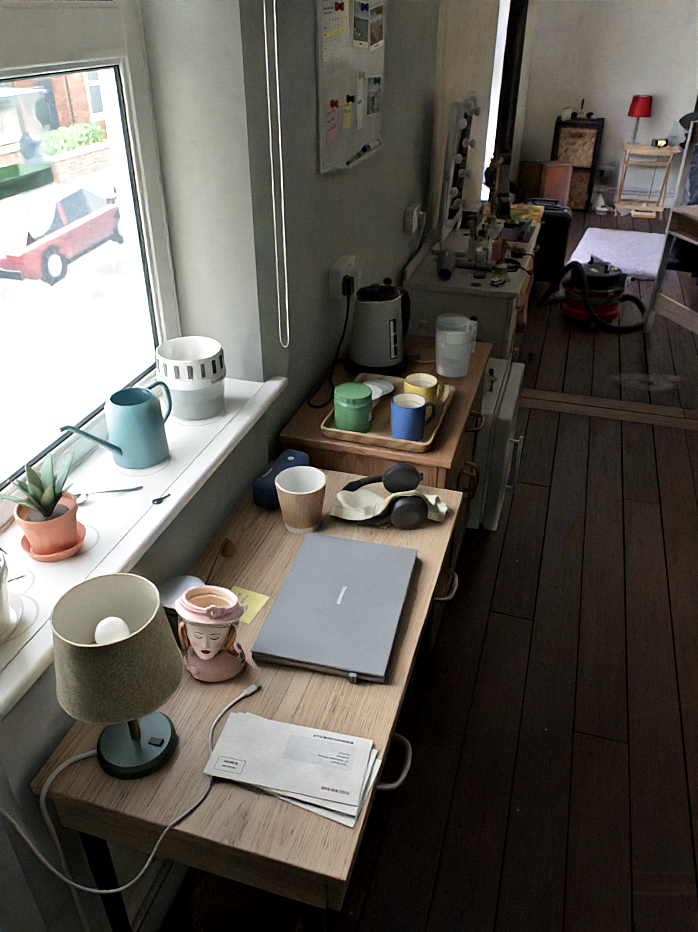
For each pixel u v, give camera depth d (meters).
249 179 1.459
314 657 1.194
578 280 4.375
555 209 4.810
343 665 1.180
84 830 1.092
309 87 1.682
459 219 3.432
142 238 1.512
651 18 6.387
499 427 2.453
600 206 6.961
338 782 1.020
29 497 1.105
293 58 1.569
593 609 2.392
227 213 1.509
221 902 1.495
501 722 2.015
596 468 3.118
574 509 2.865
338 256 2.093
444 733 1.984
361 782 1.021
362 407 1.717
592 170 6.712
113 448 1.336
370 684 1.177
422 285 2.833
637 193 7.095
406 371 2.083
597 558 2.612
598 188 7.177
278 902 1.542
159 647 0.937
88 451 1.423
